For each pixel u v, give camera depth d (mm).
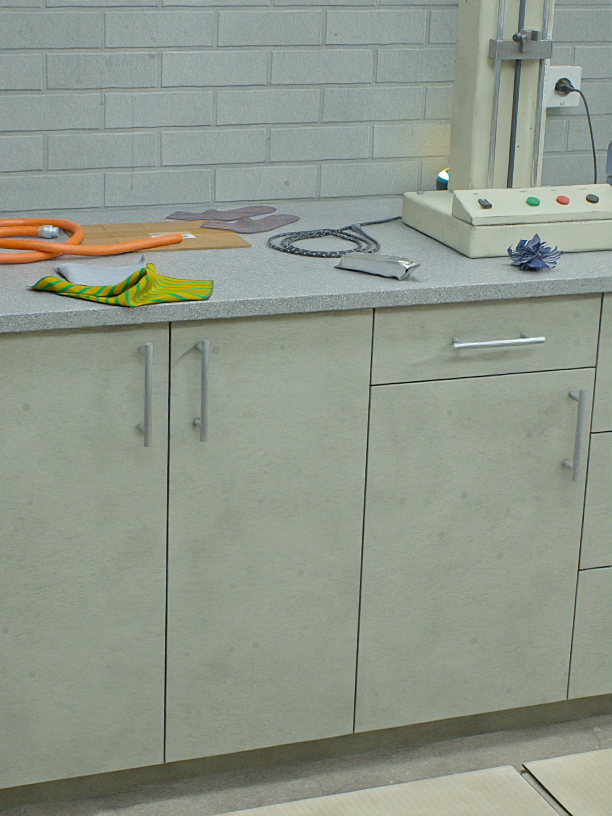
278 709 3198
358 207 3607
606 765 1846
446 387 3124
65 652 3013
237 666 3141
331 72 3587
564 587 3342
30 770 3056
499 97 3357
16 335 2817
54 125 3418
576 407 3232
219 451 3004
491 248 3234
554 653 3380
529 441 3218
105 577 2998
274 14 3508
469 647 3306
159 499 2991
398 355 3071
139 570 3017
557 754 3395
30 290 2917
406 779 3288
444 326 3086
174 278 3010
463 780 1806
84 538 2963
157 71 3459
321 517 3112
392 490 3147
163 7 3426
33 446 2883
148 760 3133
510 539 3267
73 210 3482
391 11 3593
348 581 3170
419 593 3231
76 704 3050
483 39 3310
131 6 3403
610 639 3417
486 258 3236
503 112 3369
